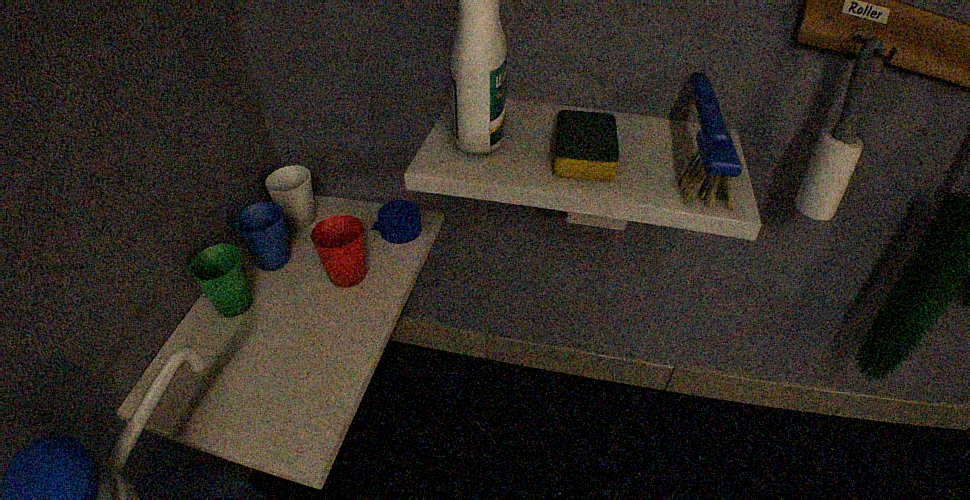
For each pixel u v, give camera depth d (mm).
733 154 475
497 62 518
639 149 592
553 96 669
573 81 648
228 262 693
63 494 299
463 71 516
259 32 700
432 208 853
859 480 839
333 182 866
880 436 899
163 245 636
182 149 640
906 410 882
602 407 993
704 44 571
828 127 545
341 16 658
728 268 785
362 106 750
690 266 802
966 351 756
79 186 491
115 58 501
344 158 825
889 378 852
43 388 471
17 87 391
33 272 448
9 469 304
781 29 531
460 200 827
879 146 584
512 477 897
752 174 668
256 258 734
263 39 707
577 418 978
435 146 602
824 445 900
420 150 596
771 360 898
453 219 858
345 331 672
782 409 966
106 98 502
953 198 539
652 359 975
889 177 606
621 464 906
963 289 678
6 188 402
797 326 828
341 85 733
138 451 626
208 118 677
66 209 479
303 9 662
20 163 413
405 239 787
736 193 531
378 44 676
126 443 395
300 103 771
